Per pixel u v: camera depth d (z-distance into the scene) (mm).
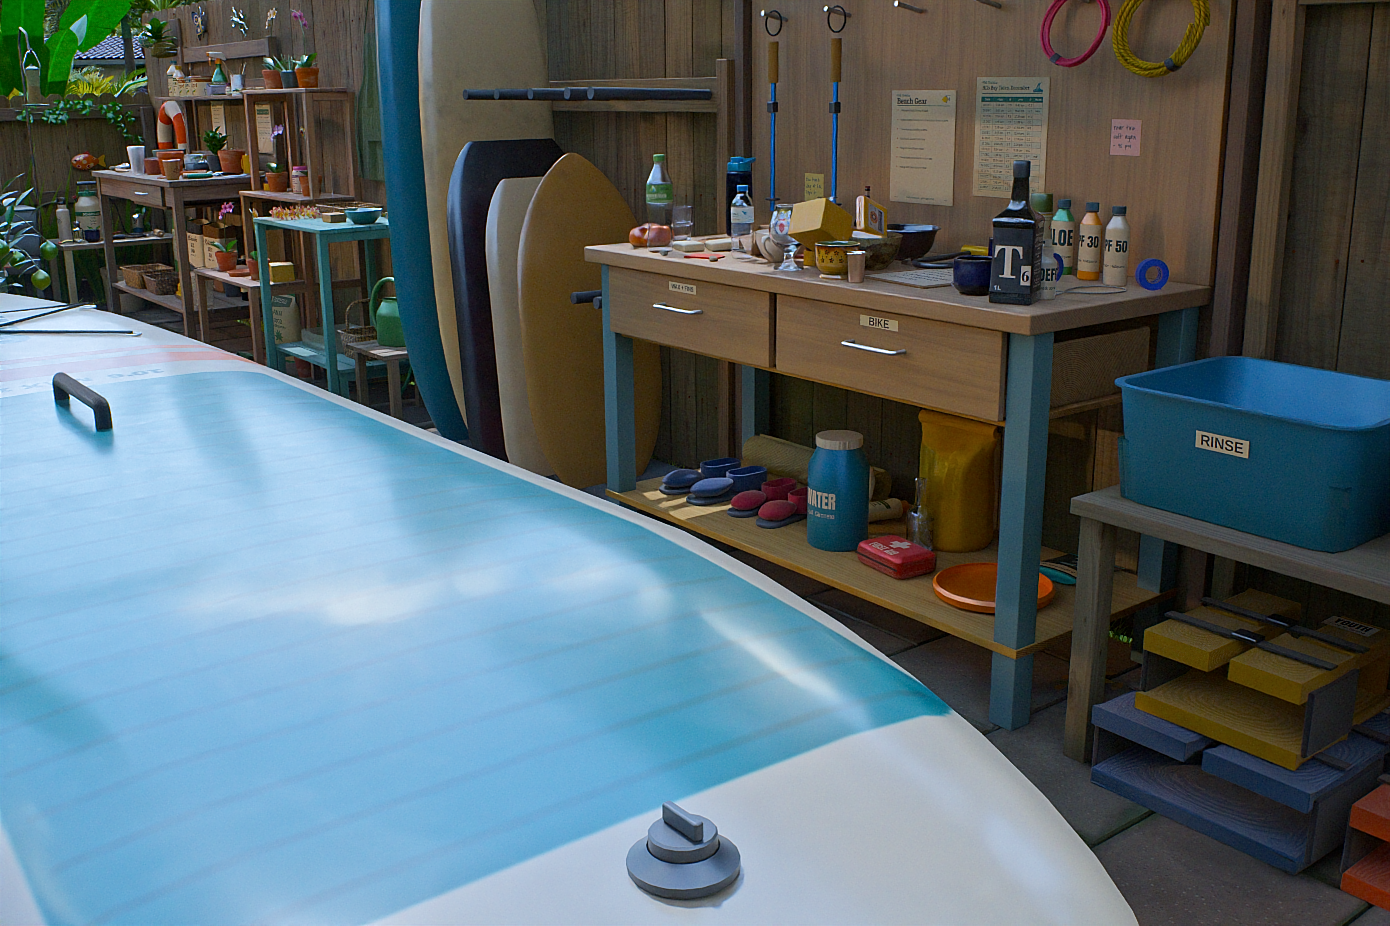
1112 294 2695
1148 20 2800
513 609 1129
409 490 1465
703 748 922
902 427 3642
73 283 7822
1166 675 2504
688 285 3300
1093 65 2927
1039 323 2477
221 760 887
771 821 843
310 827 818
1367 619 2677
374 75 5756
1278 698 2420
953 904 778
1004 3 3087
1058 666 3031
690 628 1105
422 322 4597
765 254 3216
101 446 1671
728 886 778
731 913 756
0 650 1048
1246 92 2626
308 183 6073
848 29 3495
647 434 4312
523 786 867
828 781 890
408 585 1170
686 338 3345
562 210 4059
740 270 3101
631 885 775
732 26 3913
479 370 4350
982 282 2660
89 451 1649
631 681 1011
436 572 1201
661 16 4168
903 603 2927
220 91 6971
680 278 3323
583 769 889
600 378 4183
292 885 763
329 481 1504
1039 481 2608
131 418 1822
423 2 4246
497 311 4150
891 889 786
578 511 1402
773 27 3721
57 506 1424
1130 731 2421
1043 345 2529
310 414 1850
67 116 8126
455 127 4343
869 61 3456
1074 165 3013
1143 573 2987
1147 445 2383
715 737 937
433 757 898
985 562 3082
